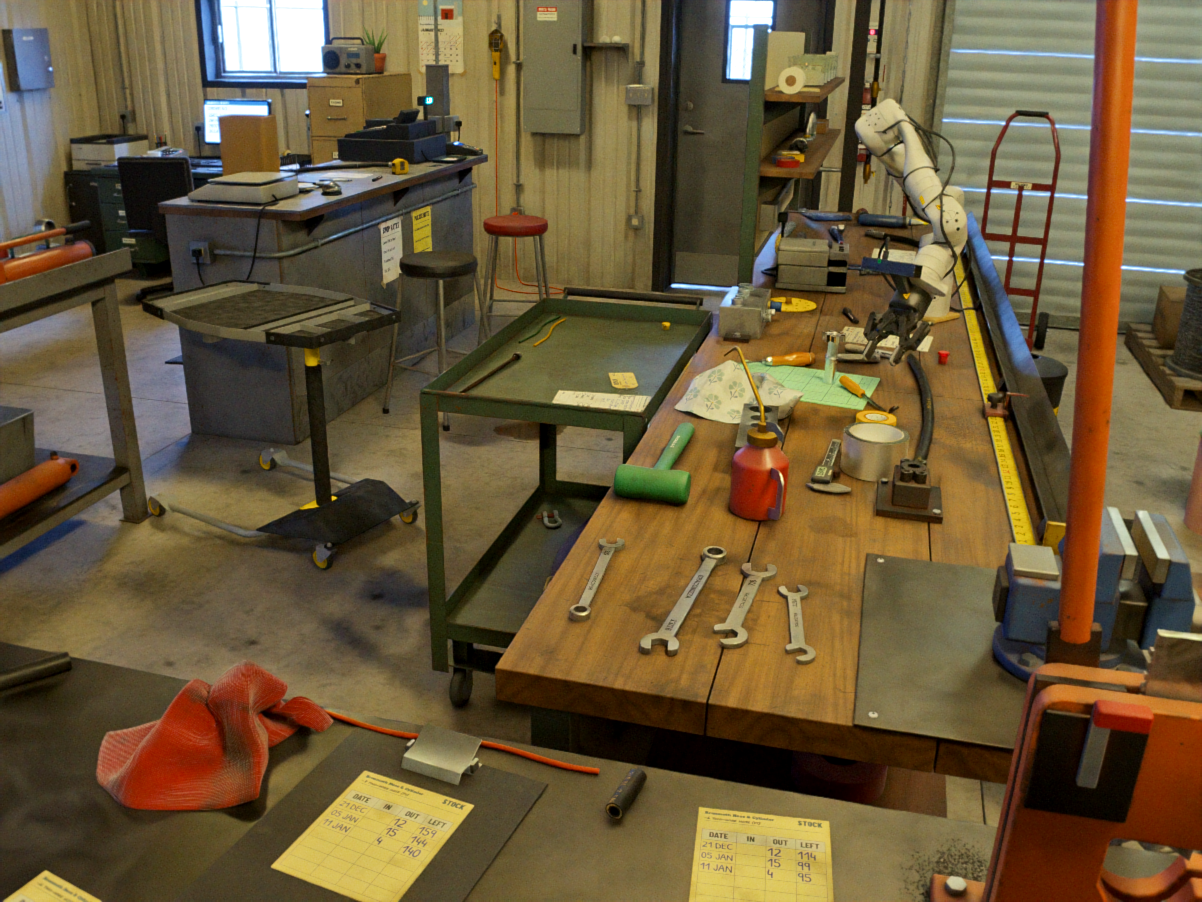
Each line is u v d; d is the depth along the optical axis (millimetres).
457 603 2731
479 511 3773
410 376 5197
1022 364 2341
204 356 4288
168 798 1046
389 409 4749
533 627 1330
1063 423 4725
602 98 6590
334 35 6888
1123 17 648
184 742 1073
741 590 1414
